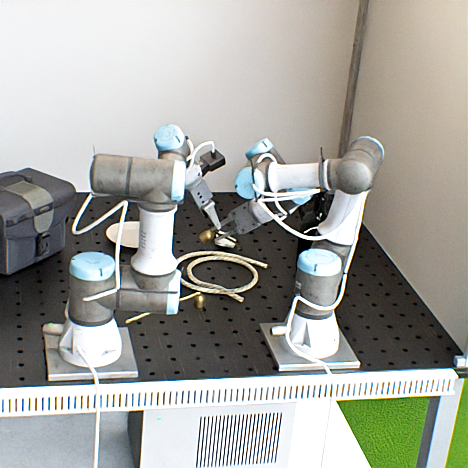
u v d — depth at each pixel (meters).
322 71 2.884
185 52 2.775
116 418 2.892
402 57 2.576
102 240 2.611
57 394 1.979
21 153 2.797
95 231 2.656
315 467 2.771
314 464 2.783
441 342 2.292
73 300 2.019
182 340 2.199
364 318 2.361
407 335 2.307
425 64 2.440
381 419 3.428
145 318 2.270
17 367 2.046
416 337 2.309
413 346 2.264
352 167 2.024
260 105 2.887
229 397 2.069
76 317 2.028
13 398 1.961
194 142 2.892
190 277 2.454
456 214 2.284
